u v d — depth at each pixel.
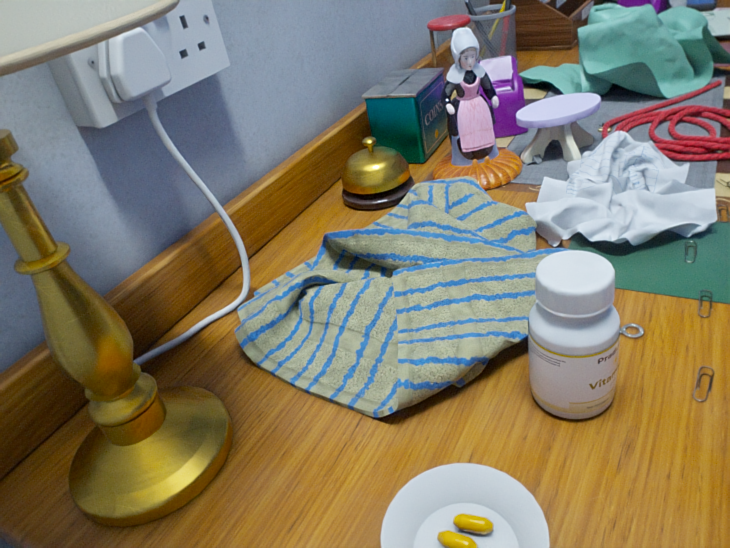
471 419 0.374
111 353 0.328
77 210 0.444
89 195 0.451
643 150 0.563
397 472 0.350
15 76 0.390
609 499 0.311
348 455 0.367
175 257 0.510
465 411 0.380
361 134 0.756
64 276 0.309
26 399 0.407
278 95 0.632
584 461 0.333
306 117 0.681
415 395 0.373
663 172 0.534
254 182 0.617
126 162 0.476
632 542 0.290
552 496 0.319
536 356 0.348
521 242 0.507
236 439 0.395
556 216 0.513
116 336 0.331
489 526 0.299
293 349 0.457
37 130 0.409
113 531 0.349
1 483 0.398
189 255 0.524
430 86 0.710
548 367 0.342
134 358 0.486
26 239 0.291
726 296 0.426
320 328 0.453
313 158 0.670
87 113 0.418
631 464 0.326
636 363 0.388
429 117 0.717
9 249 0.403
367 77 0.788
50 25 0.191
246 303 0.521
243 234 0.583
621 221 0.526
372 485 0.345
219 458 0.372
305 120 0.680
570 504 0.313
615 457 0.332
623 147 0.598
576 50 1.014
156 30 0.447
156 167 0.503
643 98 0.773
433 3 0.934
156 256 0.511
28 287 0.418
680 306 0.427
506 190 0.625
